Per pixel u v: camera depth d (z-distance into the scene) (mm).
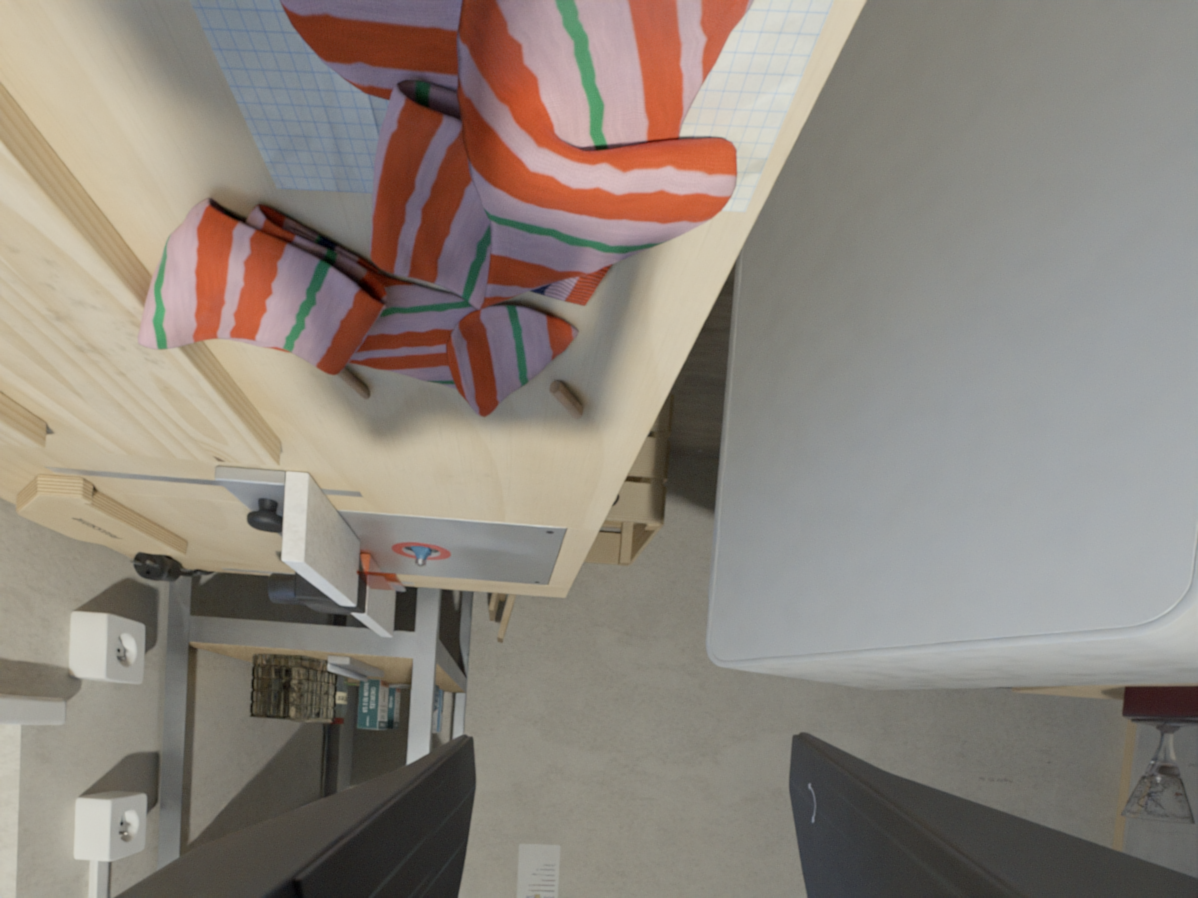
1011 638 581
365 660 1004
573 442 397
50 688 697
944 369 643
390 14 161
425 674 921
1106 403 526
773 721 2184
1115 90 529
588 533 576
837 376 752
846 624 729
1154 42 508
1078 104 551
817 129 790
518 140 182
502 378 310
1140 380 507
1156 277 501
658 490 1681
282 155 207
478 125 178
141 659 797
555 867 2194
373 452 433
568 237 212
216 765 1122
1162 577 491
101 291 256
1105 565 523
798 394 800
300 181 216
